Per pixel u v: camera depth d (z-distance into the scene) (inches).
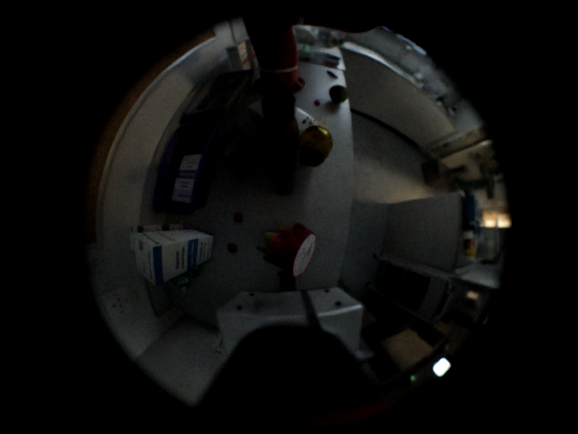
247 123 10.79
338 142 11.33
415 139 44.30
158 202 7.96
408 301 25.50
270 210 11.04
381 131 49.63
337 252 11.40
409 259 32.90
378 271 49.36
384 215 49.59
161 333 6.39
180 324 10.18
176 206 9.63
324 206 11.29
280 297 4.58
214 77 7.42
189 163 9.31
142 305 5.38
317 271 11.32
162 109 4.91
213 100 10.01
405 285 29.11
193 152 10.39
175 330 8.56
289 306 3.69
